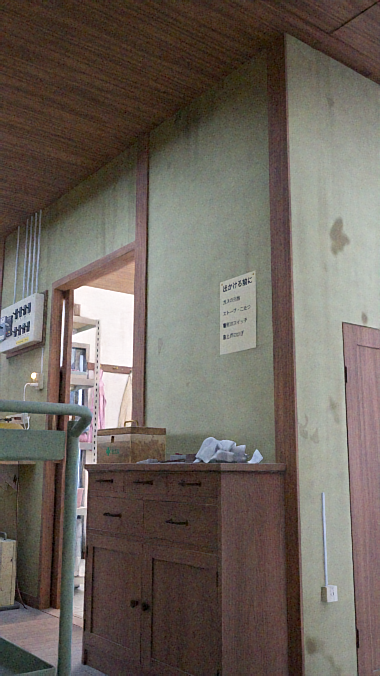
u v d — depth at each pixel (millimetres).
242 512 2066
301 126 2459
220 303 2609
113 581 2477
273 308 2342
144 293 3065
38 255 4145
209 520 2058
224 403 2515
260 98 2569
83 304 5936
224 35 2509
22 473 3968
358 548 2273
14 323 4176
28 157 3502
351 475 2312
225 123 2736
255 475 2124
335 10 2370
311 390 2261
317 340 2321
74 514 905
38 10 2375
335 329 2390
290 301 2277
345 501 2276
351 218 2555
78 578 4014
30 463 3808
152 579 2272
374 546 2338
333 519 2225
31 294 4152
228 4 2341
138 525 2375
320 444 2245
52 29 2478
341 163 2573
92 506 2662
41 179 3769
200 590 2062
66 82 2818
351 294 2480
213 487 2062
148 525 2324
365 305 2521
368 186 2659
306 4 2340
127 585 2397
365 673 2196
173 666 2123
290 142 2405
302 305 2303
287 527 2157
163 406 2845
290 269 2297
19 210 4225
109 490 2570
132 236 3247
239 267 2544
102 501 2602
